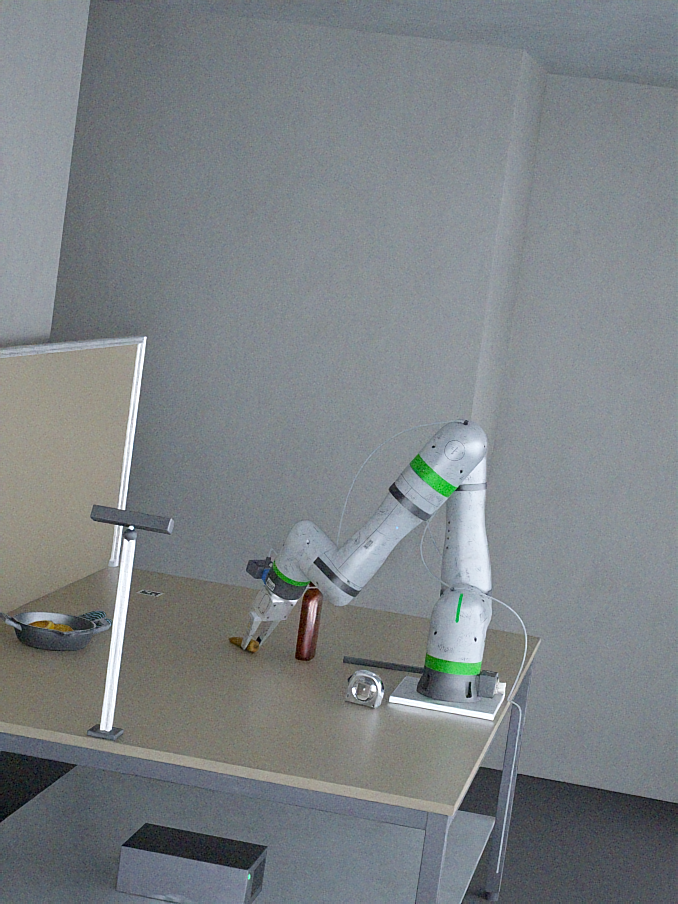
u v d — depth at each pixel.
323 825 5.519
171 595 5.646
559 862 6.274
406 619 5.765
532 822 6.677
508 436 7.175
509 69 6.357
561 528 7.162
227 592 5.806
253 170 6.553
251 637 5.018
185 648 4.988
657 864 6.394
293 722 4.393
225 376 6.627
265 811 5.576
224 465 6.652
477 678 4.760
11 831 5.104
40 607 5.242
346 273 6.516
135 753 4.028
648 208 7.010
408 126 6.437
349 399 6.547
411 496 4.719
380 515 4.759
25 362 4.970
